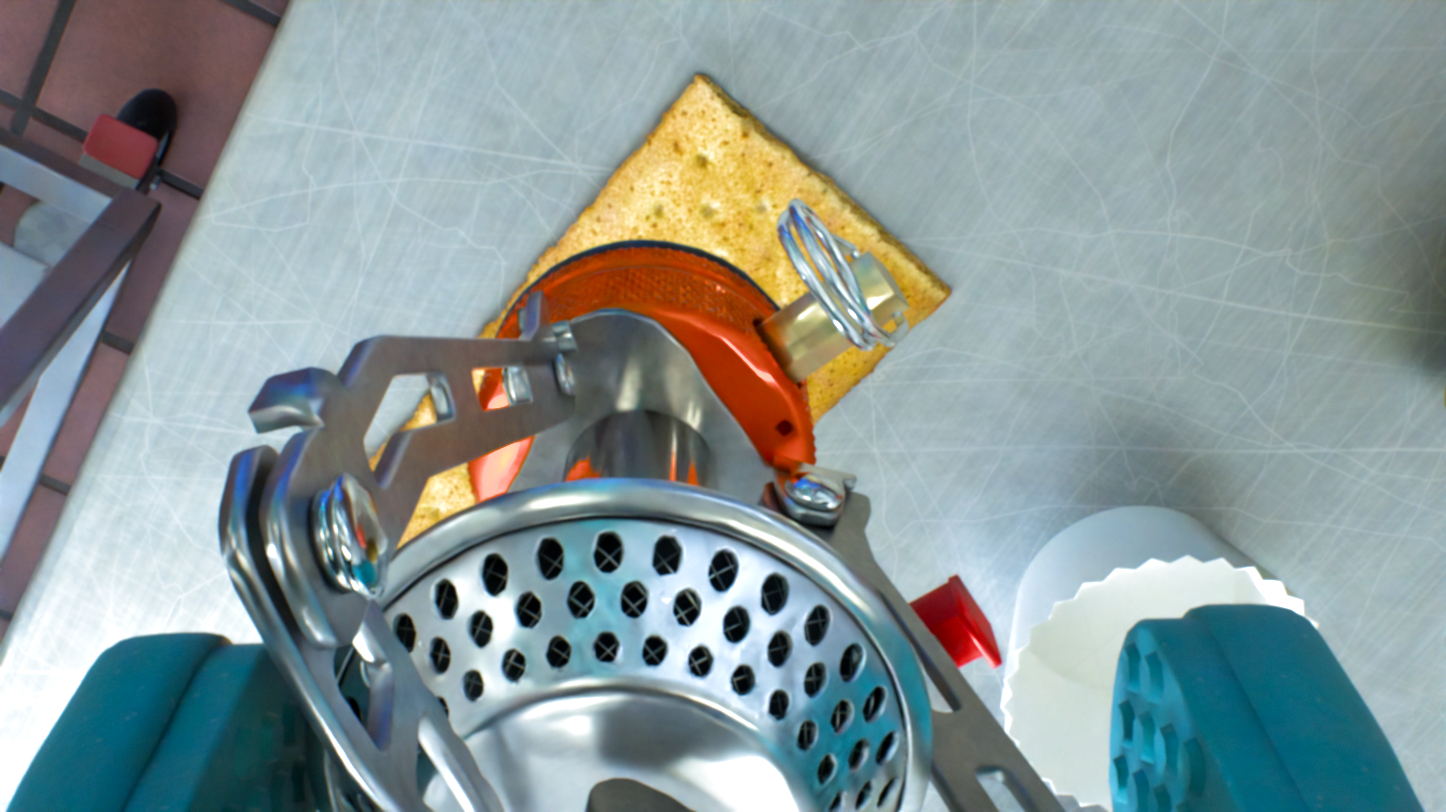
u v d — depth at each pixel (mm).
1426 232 310
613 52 286
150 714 85
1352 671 363
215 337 311
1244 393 326
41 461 1140
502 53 286
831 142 296
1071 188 303
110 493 327
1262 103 296
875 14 285
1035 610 319
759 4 283
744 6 283
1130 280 313
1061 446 331
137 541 333
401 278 306
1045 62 290
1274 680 87
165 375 315
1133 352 320
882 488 334
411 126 292
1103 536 325
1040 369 322
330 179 296
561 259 302
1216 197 305
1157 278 313
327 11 281
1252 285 314
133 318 1287
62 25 1172
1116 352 320
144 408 318
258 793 89
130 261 1068
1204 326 318
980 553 343
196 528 332
